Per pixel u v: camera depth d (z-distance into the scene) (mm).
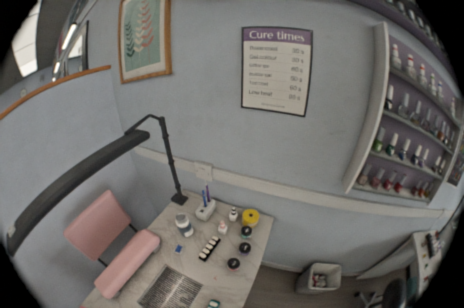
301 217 594
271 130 468
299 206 568
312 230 607
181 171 768
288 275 879
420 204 239
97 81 577
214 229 580
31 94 196
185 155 692
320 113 374
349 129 351
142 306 253
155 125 681
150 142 766
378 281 461
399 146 264
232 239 537
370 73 241
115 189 853
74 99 473
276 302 683
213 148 602
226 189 692
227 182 634
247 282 377
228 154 586
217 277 396
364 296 419
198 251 487
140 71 544
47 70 1652
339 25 216
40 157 321
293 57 324
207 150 620
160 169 853
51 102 339
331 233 567
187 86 508
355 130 342
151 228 559
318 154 435
